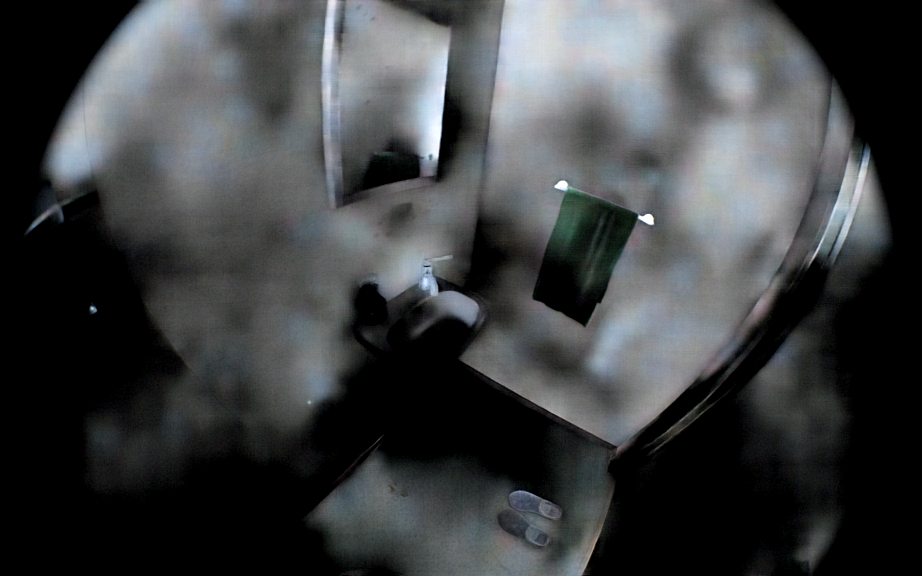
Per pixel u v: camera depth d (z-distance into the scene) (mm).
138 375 194
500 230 951
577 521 860
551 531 833
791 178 229
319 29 213
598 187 660
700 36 201
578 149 633
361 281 564
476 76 563
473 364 1475
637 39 326
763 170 293
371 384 855
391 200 578
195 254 254
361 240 559
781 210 295
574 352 1020
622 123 511
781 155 225
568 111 581
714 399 561
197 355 302
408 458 1090
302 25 188
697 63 264
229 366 371
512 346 1220
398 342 716
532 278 975
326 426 719
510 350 1241
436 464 1082
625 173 587
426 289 794
